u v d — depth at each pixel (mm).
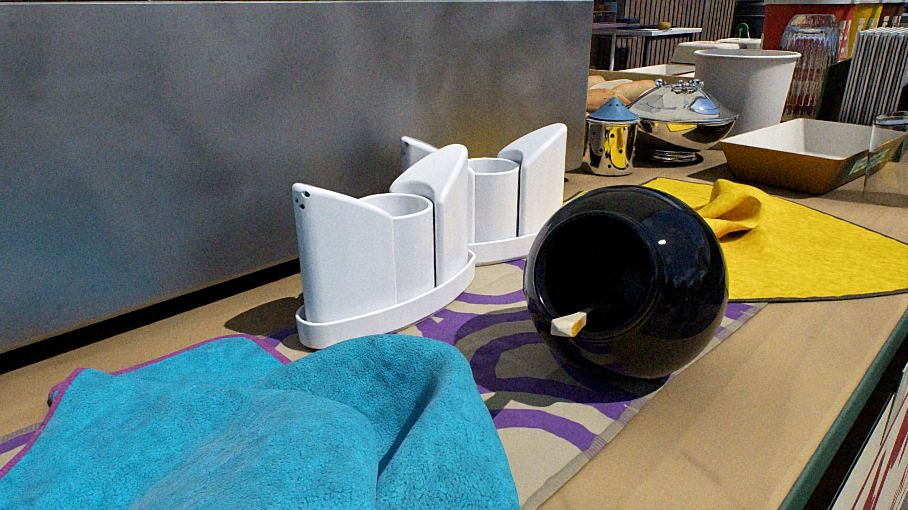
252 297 372
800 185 560
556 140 408
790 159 553
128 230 310
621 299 324
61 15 267
